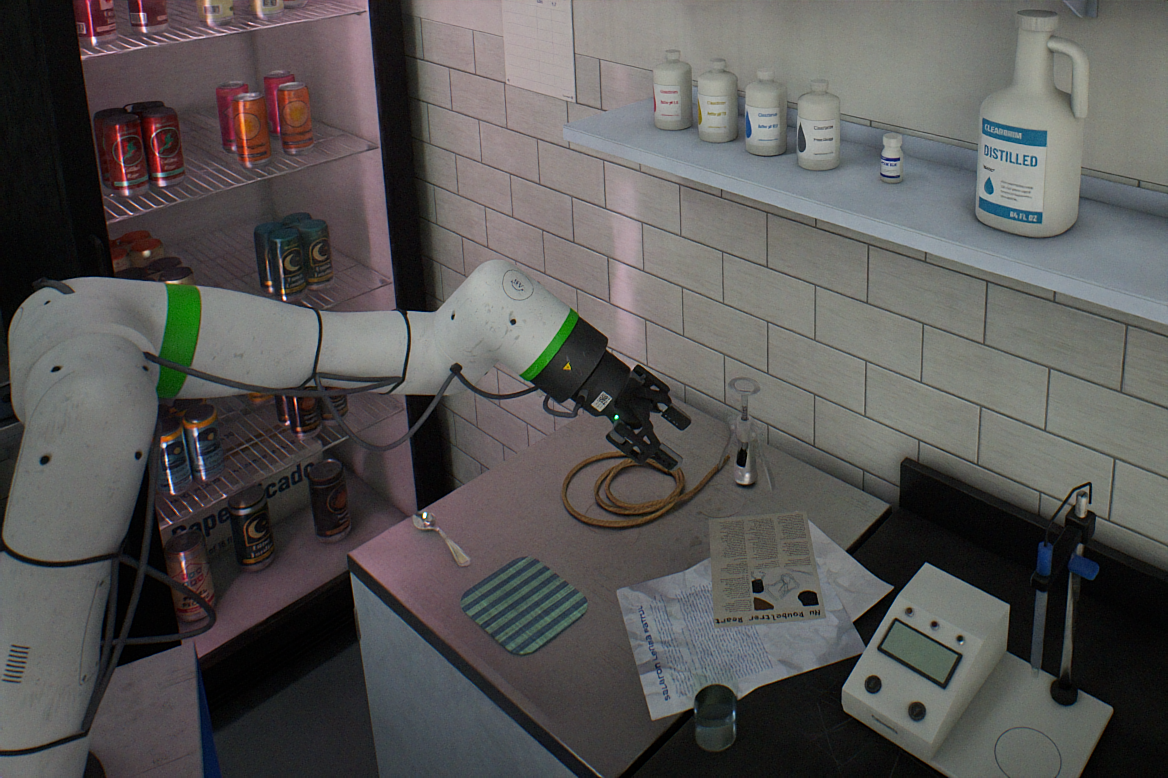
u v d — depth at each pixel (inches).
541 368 46.88
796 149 56.30
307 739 78.16
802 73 59.35
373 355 46.08
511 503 57.92
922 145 54.57
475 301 46.50
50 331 35.47
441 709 49.37
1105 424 50.26
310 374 44.33
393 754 54.57
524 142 78.29
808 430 63.62
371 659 54.03
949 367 55.88
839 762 41.42
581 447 63.34
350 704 81.67
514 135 79.00
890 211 47.45
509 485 59.53
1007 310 52.93
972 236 44.58
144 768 42.86
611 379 48.18
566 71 73.31
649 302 71.66
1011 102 44.26
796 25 59.07
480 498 58.31
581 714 43.74
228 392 42.07
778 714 43.83
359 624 54.21
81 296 37.91
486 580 51.71
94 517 32.71
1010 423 53.87
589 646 47.59
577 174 74.63
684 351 70.08
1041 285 41.68
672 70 58.96
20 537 31.95
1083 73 43.38
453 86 83.51
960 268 54.41
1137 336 48.46
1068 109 43.87
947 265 54.92
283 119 83.00
